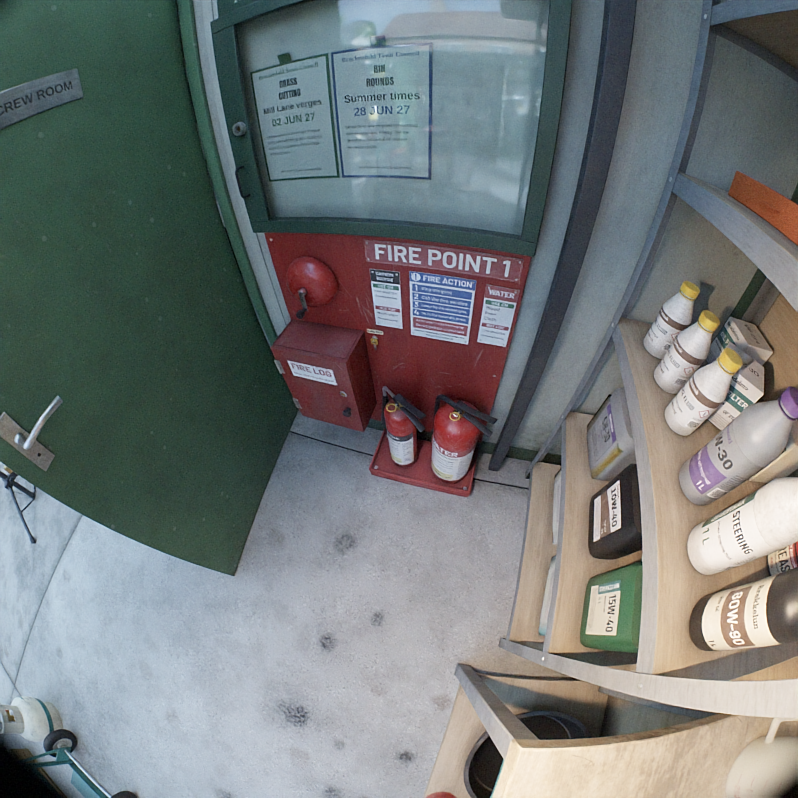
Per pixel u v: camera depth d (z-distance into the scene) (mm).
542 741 187
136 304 577
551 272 724
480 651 832
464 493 1235
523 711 570
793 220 213
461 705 604
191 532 780
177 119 530
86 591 752
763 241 214
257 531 1134
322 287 858
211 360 893
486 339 911
